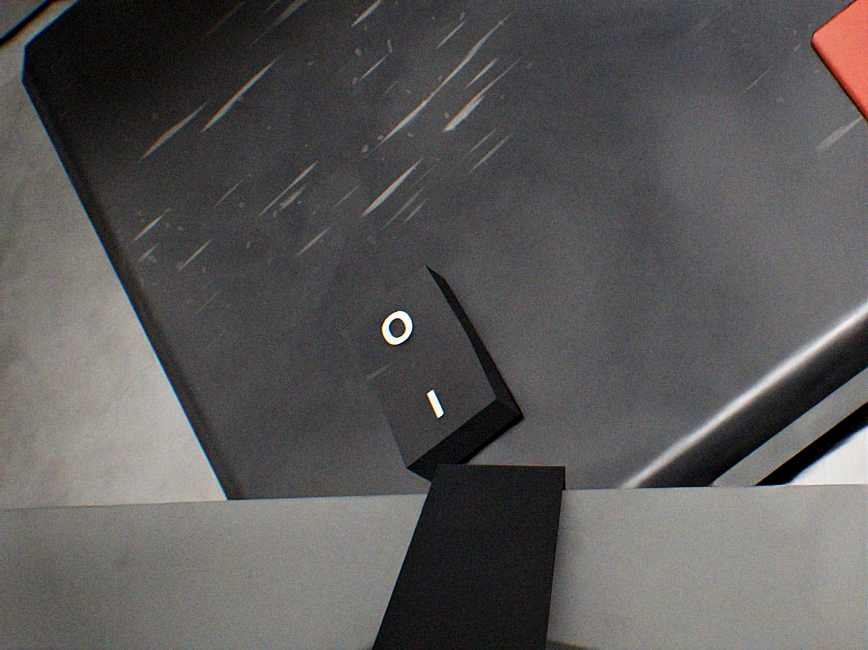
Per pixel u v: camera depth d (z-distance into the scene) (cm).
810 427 28.5
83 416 35.5
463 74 31.1
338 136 31.7
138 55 33.8
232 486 31.0
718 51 29.5
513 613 8.4
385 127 31.4
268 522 10.2
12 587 9.3
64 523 10.1
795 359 27.8
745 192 28.7
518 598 8.6
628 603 9.2
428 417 28.8
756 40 29.3
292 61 32.5
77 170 33.9
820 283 27.8
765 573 9.6
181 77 33.3
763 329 28.0
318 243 31.3
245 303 31.5
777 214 28.4
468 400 28.6
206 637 8.8
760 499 10.6
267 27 32.9
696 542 10.0
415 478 29.4
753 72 29.2
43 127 37.9
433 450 28.5
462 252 30.2
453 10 31.5
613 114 29.9
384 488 29.6
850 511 10.4
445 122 31.0
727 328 28.2
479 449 29.2
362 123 31.6
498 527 9.7
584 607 9.2
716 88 29.3
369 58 31.9
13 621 9.0
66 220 37.0
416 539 9.4
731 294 28.3
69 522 10.1
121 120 33.5
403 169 31.1
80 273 36.5
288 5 32.8
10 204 37.6
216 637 8.8
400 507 10.4
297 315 31.1
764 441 28.1
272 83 32.5
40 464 35.6
